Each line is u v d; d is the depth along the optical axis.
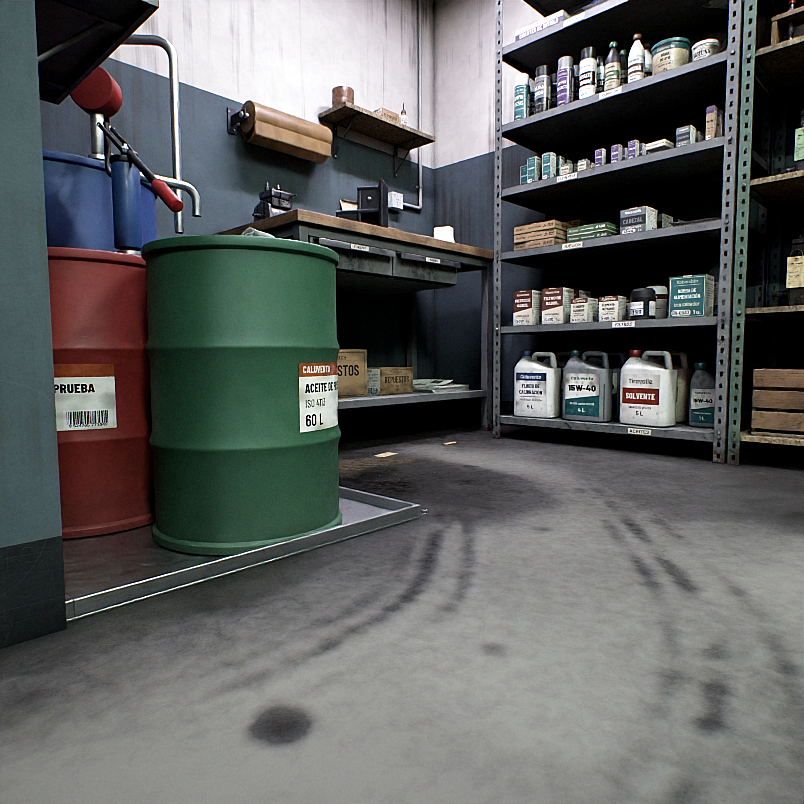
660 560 1.054
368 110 2.743
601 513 1.370
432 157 3.378
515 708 0.613
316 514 1.161
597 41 2.452
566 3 2.713
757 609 0.849
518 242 2.540
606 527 1.258
